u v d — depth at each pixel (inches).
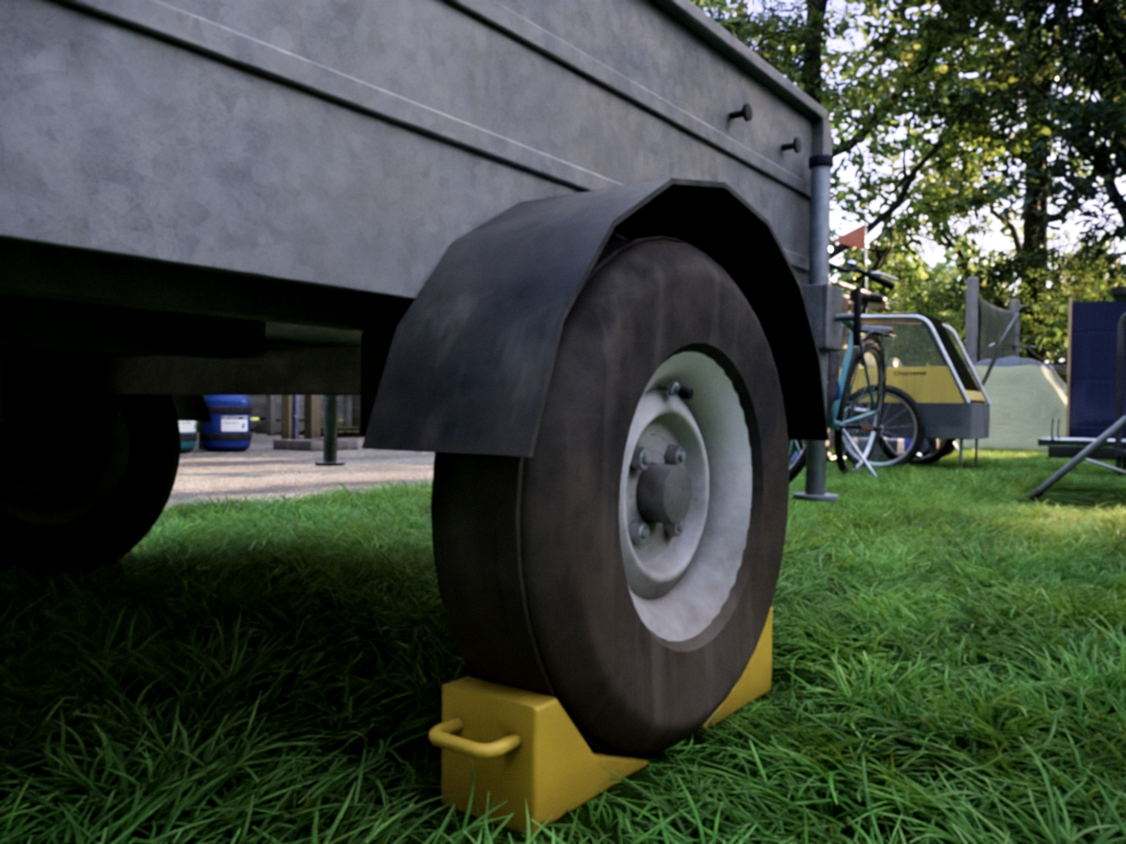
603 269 29.92
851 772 31.90
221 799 28.45
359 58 27.61
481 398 25.77
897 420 201.04
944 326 216.11
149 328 43.97
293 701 37.59
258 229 24.83
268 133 25.03
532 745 27.31
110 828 25.74
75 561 64.15
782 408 39.89
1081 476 174.06
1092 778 29.62
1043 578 66.21
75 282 25.37
